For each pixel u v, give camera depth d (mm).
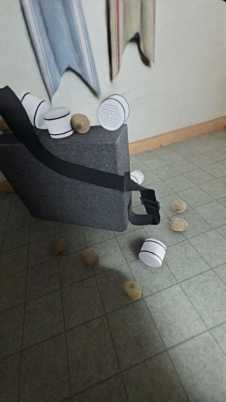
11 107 324
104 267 469
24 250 557
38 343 363
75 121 351
